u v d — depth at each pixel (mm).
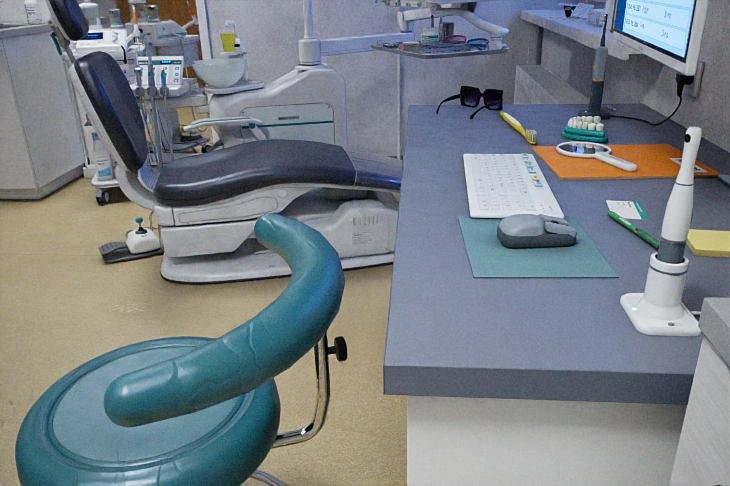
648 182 1155
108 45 3133
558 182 1168
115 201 3409
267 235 938
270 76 3606
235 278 2450
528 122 1647
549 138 1481
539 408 663
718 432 507
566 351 645
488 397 635
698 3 776
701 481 536
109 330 2138
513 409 666
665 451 672
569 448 681
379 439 1602
